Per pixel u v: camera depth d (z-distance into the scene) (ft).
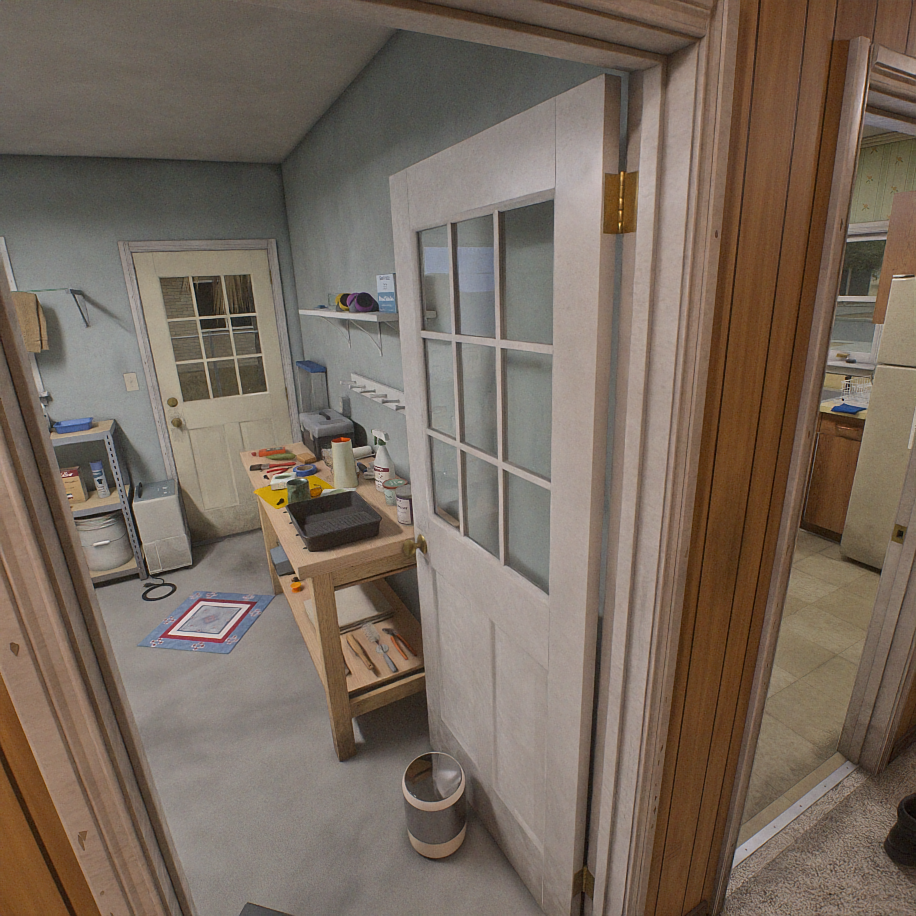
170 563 11.246
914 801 5.093
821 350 3.157
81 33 5.275
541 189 3.070
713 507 3.134
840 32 2.628
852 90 2.716
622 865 3.853
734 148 2.484
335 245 8.980
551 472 3.515
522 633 4.229
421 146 5.673
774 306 2.924
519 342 3.580
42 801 1.772
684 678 3.481
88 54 5.749
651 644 3.199
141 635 9.279
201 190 10.850
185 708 7.572
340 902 5.036
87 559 10.847
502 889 5.096
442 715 6.214
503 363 3.833
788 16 2.434
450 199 3.931
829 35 2.595
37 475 1.648
